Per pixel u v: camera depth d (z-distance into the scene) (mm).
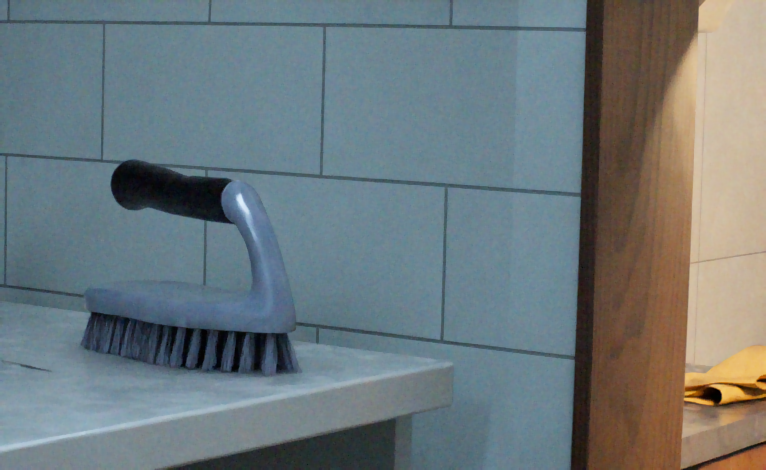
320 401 1114
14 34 1511
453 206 1287
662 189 1289
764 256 3037
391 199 1315
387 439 1231
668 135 1290
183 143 1417
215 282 1407
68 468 957
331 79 1338
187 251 1421
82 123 1474
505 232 1266
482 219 1275
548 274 1249
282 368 1175
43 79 1495
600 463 1250
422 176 1300
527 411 1263
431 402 1202
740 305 2982
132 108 1444
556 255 1245
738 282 2970
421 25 1294
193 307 1158
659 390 1306
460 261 1287
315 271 1355
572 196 1236
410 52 1300
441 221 1293
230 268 1399
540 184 1249
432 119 1293
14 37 1511
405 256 1311
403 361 1213
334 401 1124
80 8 1469
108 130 1459
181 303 1162
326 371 1168
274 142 1370
